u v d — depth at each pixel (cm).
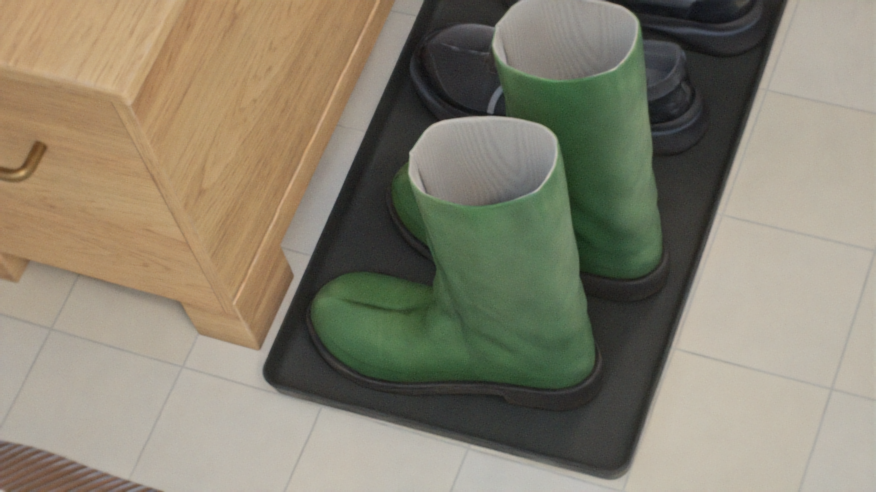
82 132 165.3
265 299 191.5
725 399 182.3
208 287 184.0
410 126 203.6
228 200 178.7
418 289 185.6
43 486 188.6
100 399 193.8
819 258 188.1
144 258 183.7
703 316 187.1
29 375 196.6
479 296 167.8
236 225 181.5
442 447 184.8
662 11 199.7
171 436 190.3
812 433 179.1
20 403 195.1
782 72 199.6
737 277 188.6
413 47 207.3
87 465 190.3
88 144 166.8
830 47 200.2
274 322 194.9
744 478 178.0
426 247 193.6
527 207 153.4
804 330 184.5
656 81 196.4
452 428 185.2
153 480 188.2
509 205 152.9
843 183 191.8
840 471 176.8
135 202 173.5
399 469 184.4
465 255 161.6
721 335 185.8
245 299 186.2
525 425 184.0
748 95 198.3
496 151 162.1
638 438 178.9
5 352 198.5
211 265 179.3
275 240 189.5
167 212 172.8
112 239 182.7
